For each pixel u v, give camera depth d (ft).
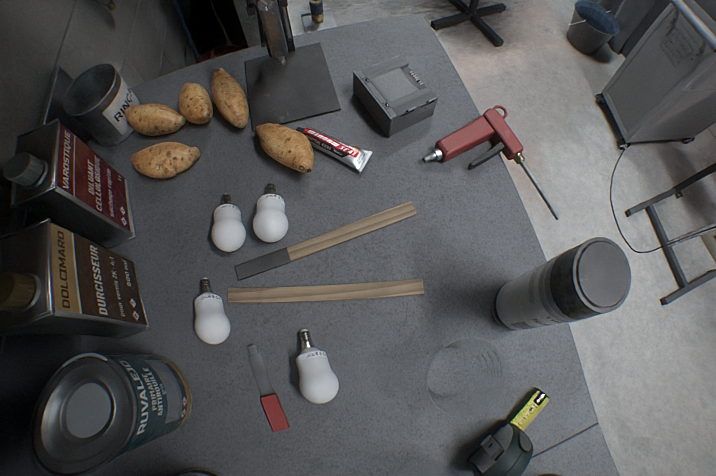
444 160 1.630
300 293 1.410
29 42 1.393
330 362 1.310
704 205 4.774
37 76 1.407
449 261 1.478
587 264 0.804
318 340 1.345
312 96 1.796
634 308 4.116
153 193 1.591
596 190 4.873
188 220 1.538
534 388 1.248
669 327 3.969
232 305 1.391
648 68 4.100
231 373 1.275
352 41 1.984
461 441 1.170
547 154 5.109
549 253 4.488
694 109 4.142
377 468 1.127
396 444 1.172
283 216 1.414
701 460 3.299
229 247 1.367
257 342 1.333
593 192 4.859
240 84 1.857
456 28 6.187
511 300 1.190
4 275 0.766
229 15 6.387
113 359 0.912
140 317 1.291
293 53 1.925
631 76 4.500
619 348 3.898
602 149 5.179
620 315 4.089
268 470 1.109
